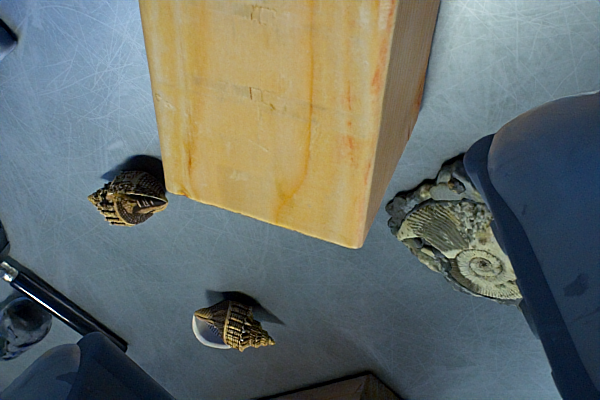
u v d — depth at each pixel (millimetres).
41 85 415
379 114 235
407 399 520
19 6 378
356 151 247
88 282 554
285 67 233
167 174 292
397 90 254
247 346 491
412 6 232
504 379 464
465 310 429
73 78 402
